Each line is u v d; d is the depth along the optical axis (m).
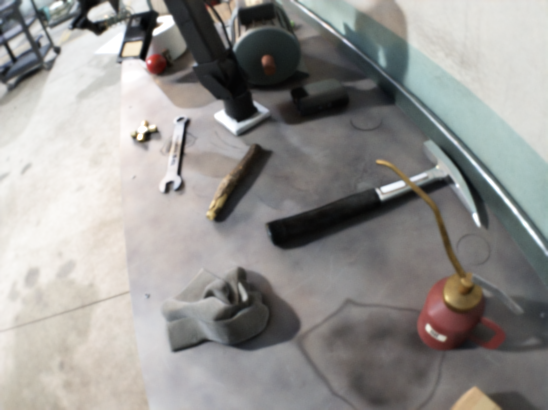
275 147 0.735
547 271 0.425
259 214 0.635
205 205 0.672
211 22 0.664
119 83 3.053
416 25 0.582
